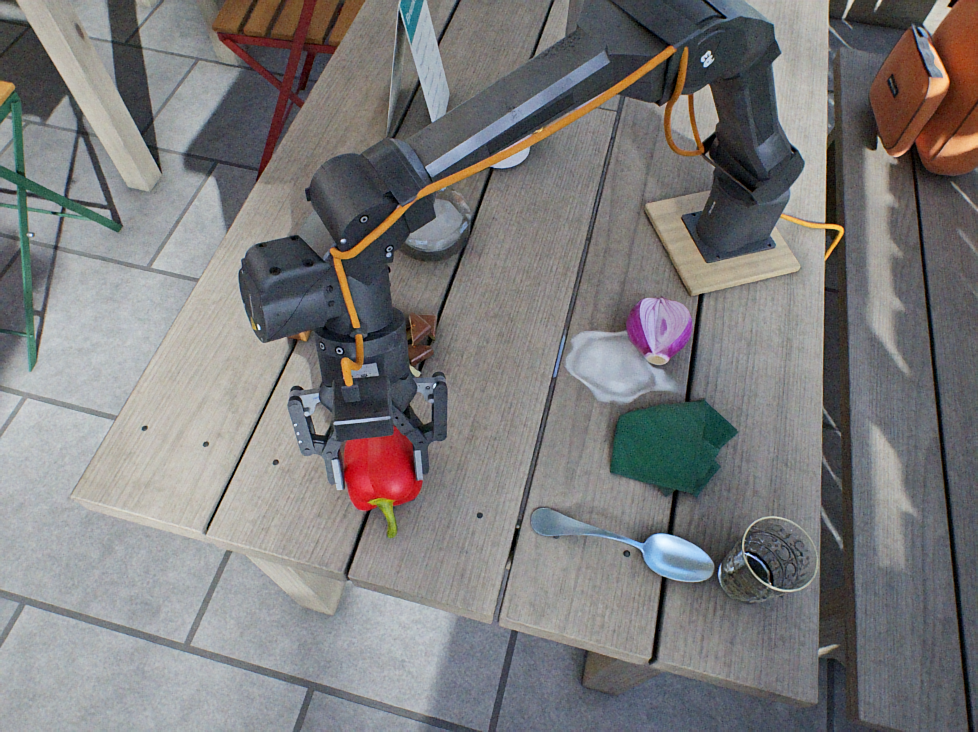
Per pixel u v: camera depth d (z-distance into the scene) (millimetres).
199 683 1281
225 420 733
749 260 845
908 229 1288
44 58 2174
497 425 736
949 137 1269
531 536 677
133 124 1769
